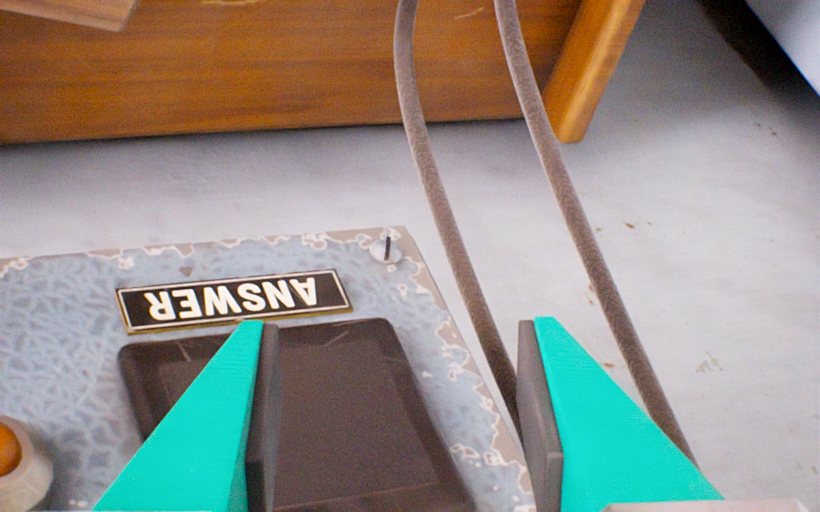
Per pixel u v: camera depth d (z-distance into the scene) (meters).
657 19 0.668
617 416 0.155
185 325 0.300
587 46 0.534
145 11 0.468
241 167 0.521
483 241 0.528
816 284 0.564
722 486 0.476
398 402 0.293
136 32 0.473
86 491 0.266
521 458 0.302
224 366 0.169
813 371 0.528
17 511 0.250
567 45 0.546
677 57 0.650
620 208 0.563
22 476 0.252
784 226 0.584
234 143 0.528
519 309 0.508
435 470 0.283
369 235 0.335
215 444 0.149
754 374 0.518
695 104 0.628
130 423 0.280
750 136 0.622
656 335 0.518
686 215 0.571
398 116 0.549
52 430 0.274
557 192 0.420
